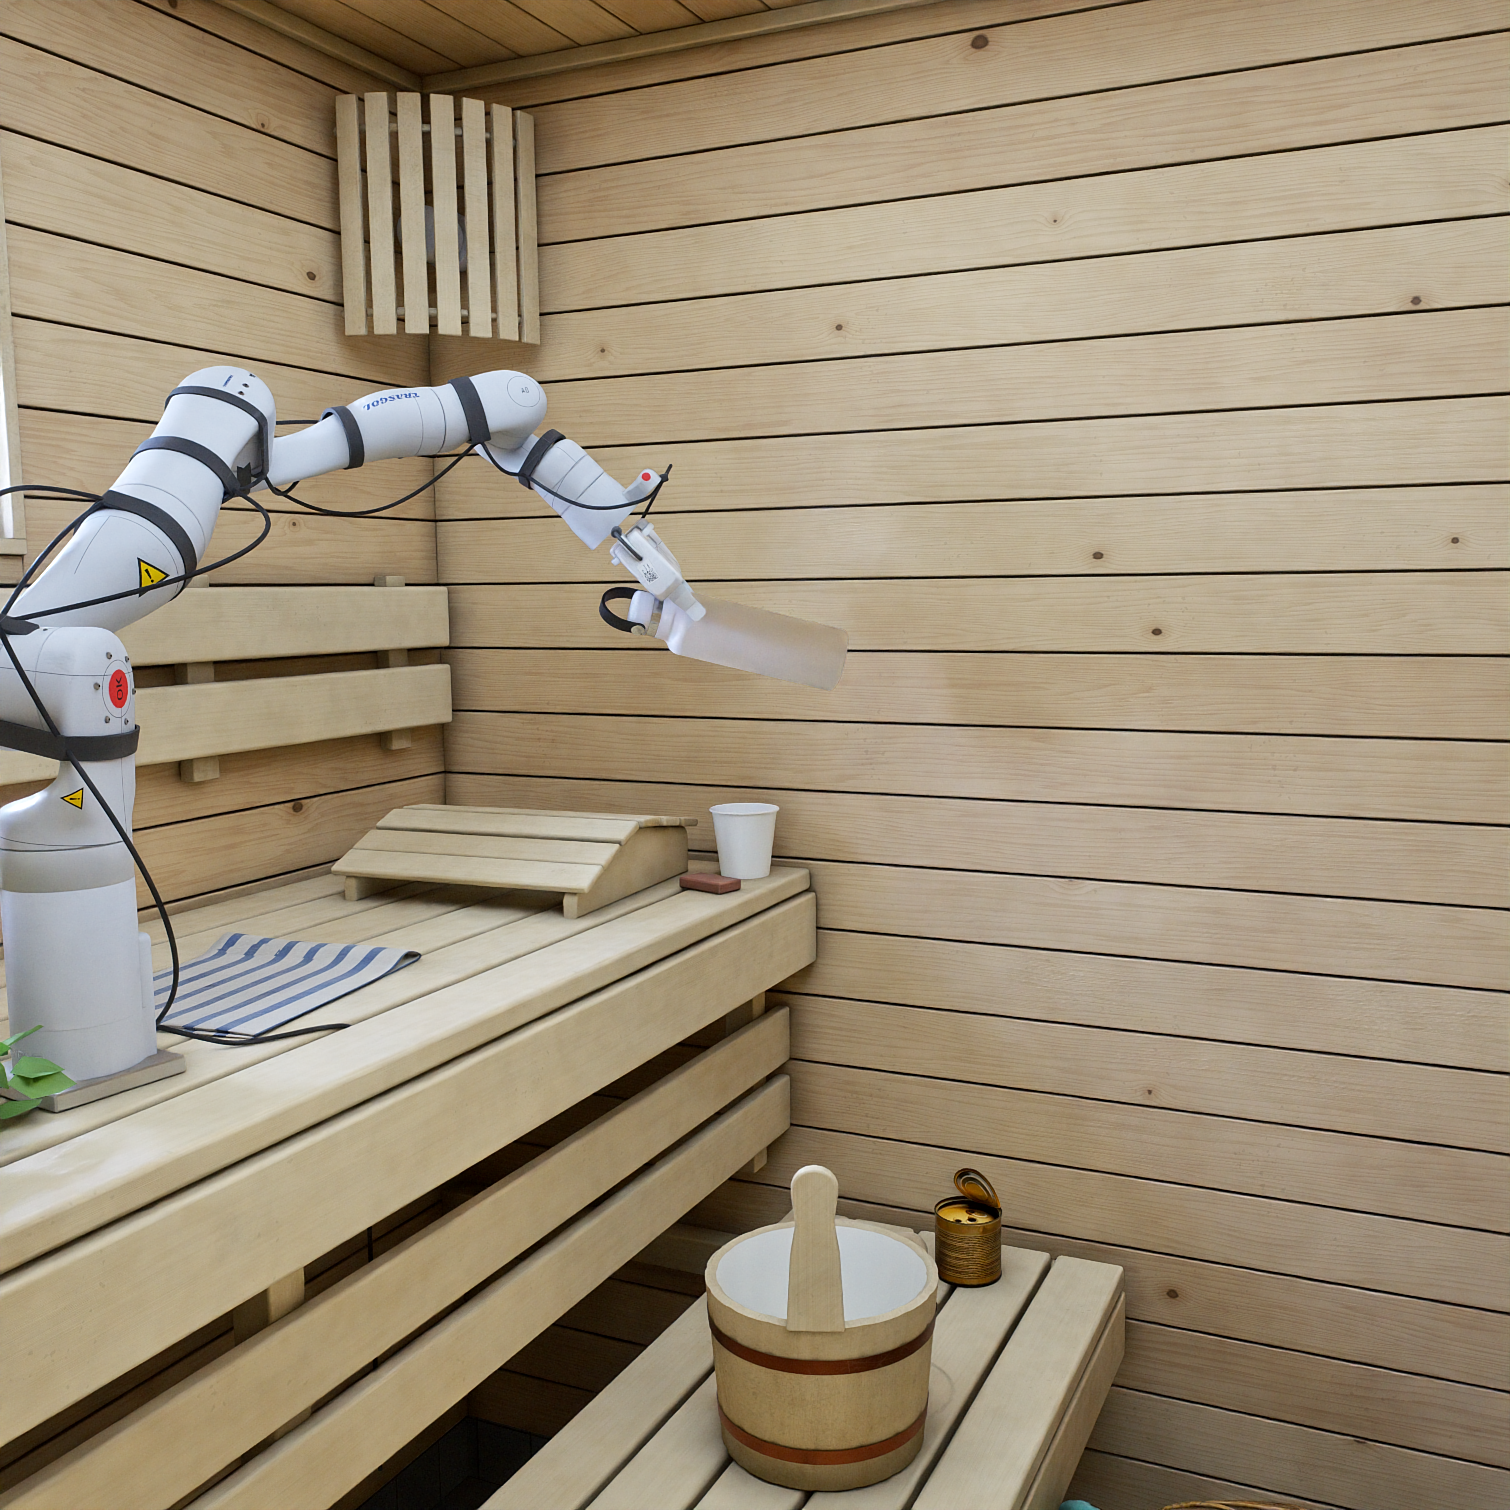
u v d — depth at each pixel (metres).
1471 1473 1.682
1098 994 1.803
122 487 1.230
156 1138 1.000
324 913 1.699
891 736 1.879
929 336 1.802
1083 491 1.745
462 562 2.126
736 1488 1.345
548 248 2.011
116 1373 0.926
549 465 1.599
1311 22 1.589
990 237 1.759
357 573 1.992
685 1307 2.104
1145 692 1.740
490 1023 1.294
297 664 1.894
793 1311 1.299
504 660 2.114
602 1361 2.175
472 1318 1.340
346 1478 1.190
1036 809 1.811
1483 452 1.565
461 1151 1.249
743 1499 1.328
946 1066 1.897
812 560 1.899
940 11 1.754
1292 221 1.619
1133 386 1.708
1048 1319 1.648
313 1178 1.084
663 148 1.924
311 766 1.925
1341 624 1.642
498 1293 1.379
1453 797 1.613
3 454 1.498
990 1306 1.679
